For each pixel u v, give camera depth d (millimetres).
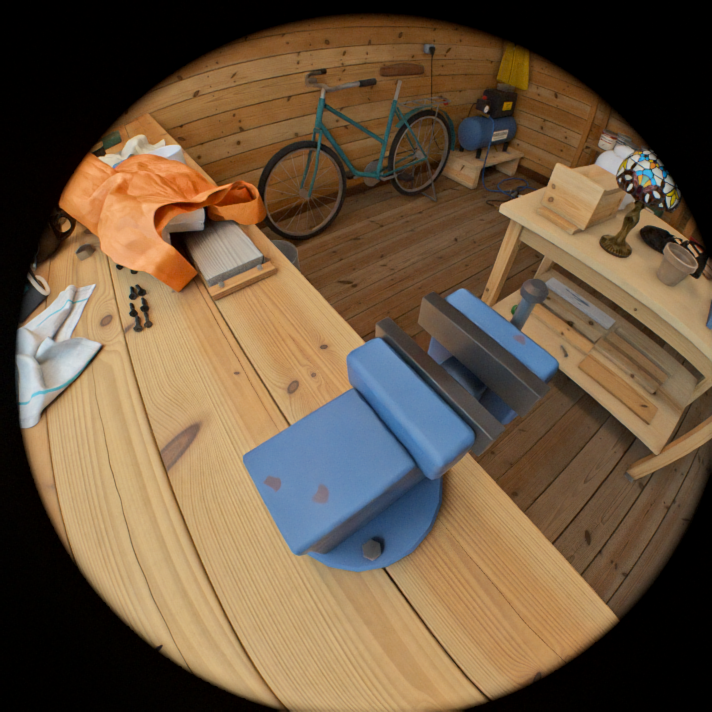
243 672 198
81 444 301
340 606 229
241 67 1328
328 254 1903
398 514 250
